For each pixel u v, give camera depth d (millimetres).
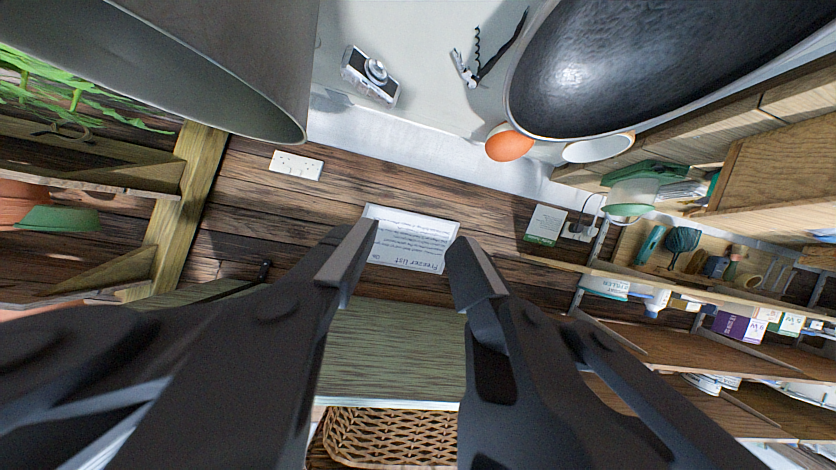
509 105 241
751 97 243
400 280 564
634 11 182
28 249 425
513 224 609
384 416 280
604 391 560
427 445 285
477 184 582
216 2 114
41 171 316
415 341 378
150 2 97
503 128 346
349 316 422
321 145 504
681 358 479
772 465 704
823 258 638
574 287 665
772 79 236
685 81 198
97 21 167
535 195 618
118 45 180
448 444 289
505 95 222
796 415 639
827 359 781
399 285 566
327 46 296
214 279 489
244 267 497
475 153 571
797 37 134
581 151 354
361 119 514
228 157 472
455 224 570
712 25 172
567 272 655
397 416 283
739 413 587
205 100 227
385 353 325
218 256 485
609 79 242
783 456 755
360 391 244
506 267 617
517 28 213
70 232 434
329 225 525
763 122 252
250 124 246
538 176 610
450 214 574
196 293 390
